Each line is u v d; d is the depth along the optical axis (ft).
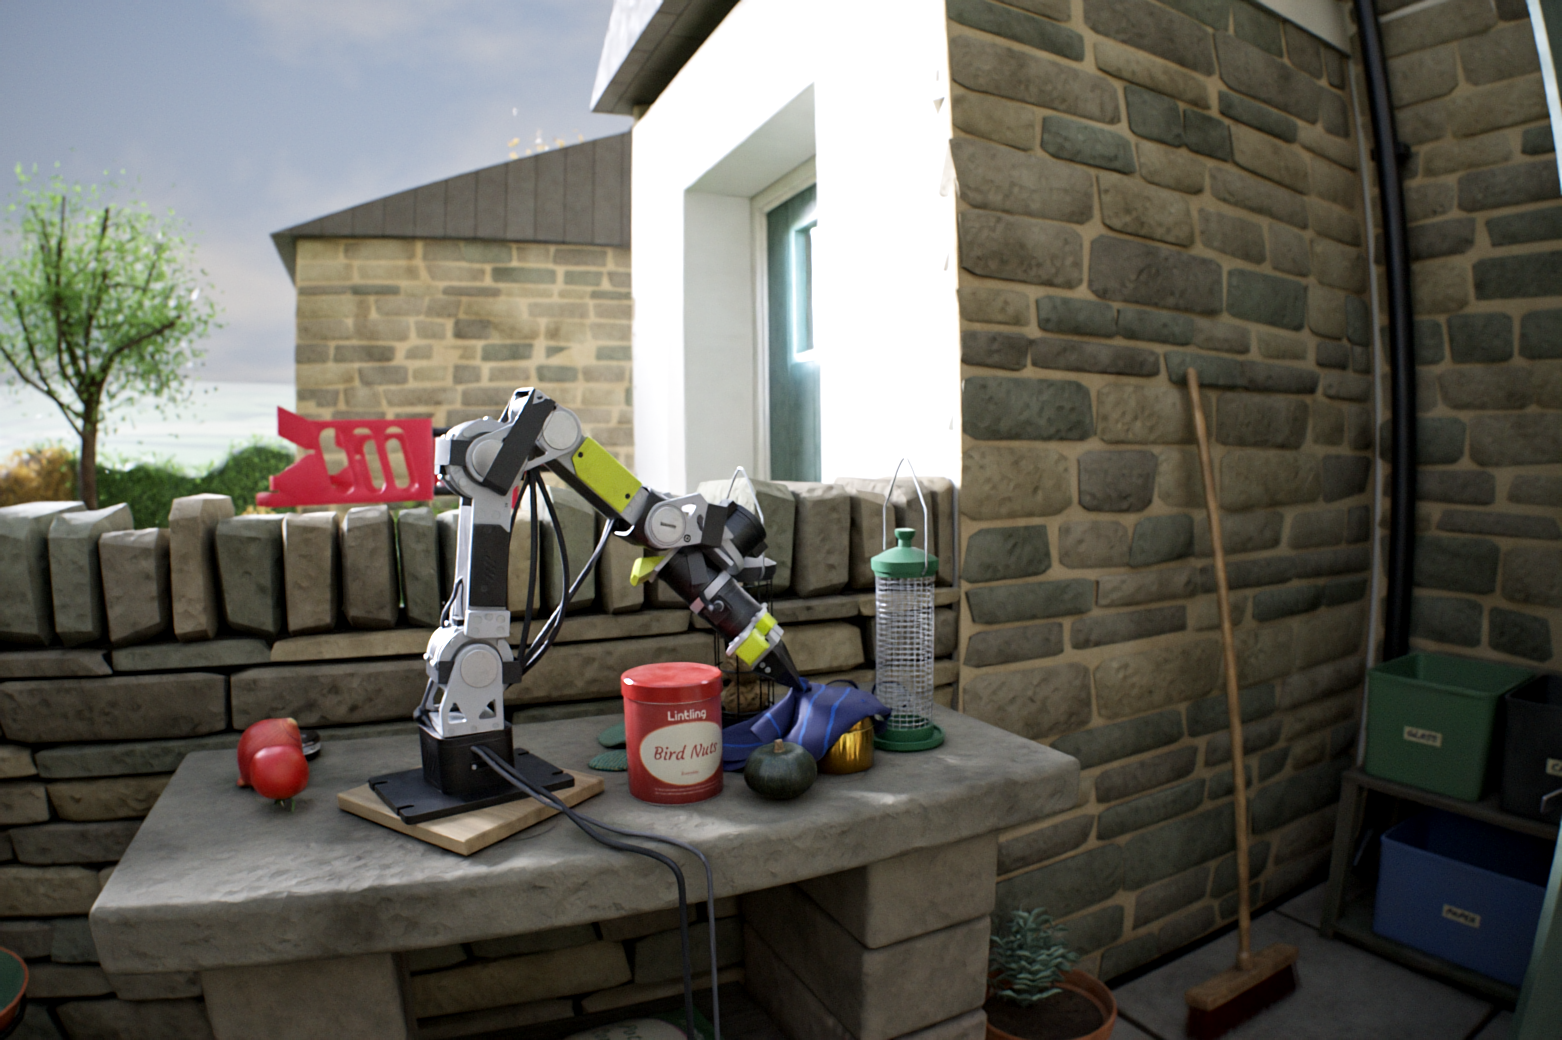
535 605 3.853
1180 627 5.668
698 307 8.919
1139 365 5.320
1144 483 5.382
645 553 4.190
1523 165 5.154
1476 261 5.682
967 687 4.902
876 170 5.393
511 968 3.901
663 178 9.321
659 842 2.529
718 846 2.561
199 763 3.005
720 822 2.685
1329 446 6.385
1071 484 5.155
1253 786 6.225
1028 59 4.835
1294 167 6.018
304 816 2.591
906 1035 3.237
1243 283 5.772
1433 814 5.866
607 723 3.766
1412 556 6.242
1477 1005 4.542
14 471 25.823
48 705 2.947
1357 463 6.566
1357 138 6.517
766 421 9.090
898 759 3.256
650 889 2.474
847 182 5.733
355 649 3.535
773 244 8.831
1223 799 6.062
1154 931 5.854
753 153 7.673
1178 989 5.458
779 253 8.712
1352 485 6.554
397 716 3.624
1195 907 6.046
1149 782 5.629
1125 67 5.177
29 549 2.943
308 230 13.910
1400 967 5.215
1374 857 6.668
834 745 3.092
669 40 8.583
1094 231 5.142
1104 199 5.133
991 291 4.802
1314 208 6.172
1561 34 2.709
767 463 9.125
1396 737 5.428
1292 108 6.017
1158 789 5.712
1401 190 6.003
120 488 32.275
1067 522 5.146
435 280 15.275
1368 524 6.687
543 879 2.337
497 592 2.716
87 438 25.632
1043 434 5.010
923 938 3.207
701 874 2.540
